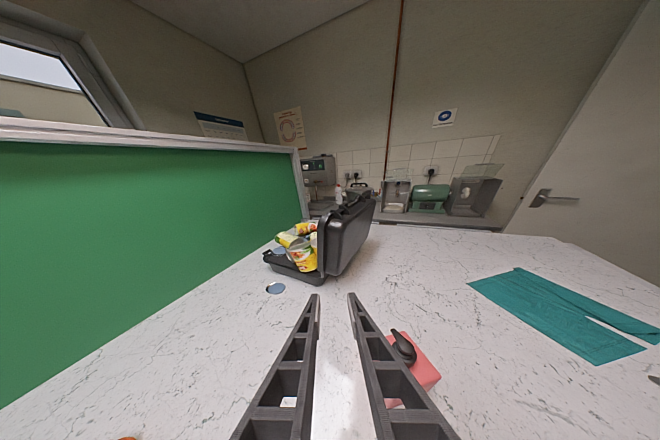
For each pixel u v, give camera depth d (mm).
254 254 809
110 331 425
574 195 912
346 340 383
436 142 1147
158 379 338
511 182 1106
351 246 480
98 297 399
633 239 895
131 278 446
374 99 1159
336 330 408
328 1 915
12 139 279
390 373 53
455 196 972
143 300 475
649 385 275
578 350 328
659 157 733
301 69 1237
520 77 865
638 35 622
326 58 1143
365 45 1031
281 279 612
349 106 1242
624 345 331
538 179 944
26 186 303
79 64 789
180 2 857
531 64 830
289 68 1265
